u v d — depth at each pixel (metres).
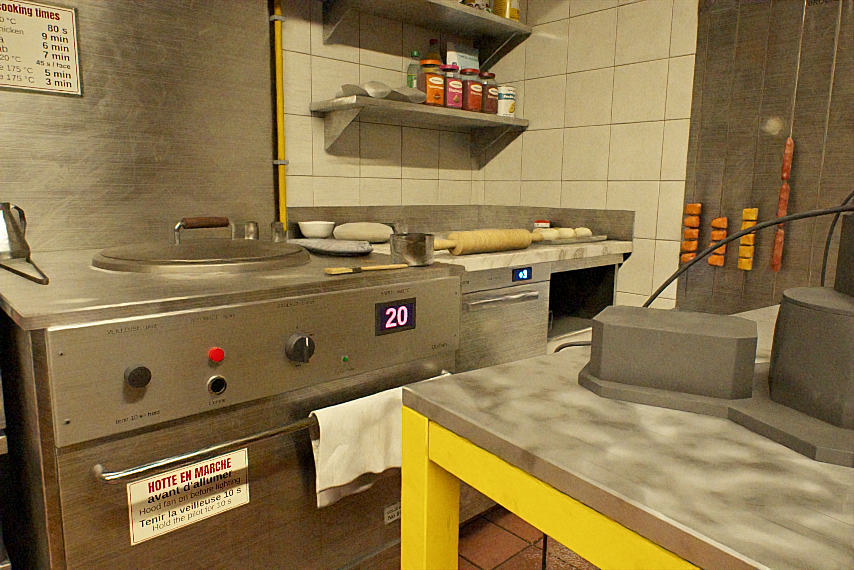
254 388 1.047
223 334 0.995
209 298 0.979
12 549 1.203
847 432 0.363
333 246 1.538
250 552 1.097
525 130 2.443
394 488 1.329
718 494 0.304
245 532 1.084
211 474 1.024
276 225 1.865
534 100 2.396
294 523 1.156
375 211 2.253
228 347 1.004
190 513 1.007
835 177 1.673
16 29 1.455
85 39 1.560
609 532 0.312
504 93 2.375
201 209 1.824
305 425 1.062
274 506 1.120
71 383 0.848
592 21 2.175
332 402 1.182
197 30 1.750
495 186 2.589
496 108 2.362
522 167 2.472
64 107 1.547
